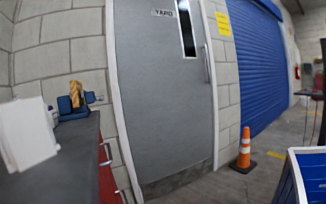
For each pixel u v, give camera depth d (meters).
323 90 0.605
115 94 0.826
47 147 0.160
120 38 0.826
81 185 0.107
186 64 1.055
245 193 0.859
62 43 0.662
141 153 0.939
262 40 1.945
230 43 1.286
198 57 1.103
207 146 1.216
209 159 1.246
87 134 0.271
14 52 0.500
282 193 0.309
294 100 2.841
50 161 0.147
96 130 0.316
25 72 0.560
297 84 3.036
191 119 1.108
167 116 1.010
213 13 1.167
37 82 0.608
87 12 0.708
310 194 0.279
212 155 1.261
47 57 0.626
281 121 2.078
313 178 0.285
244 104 1.639
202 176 1.231
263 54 1.931
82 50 0.727
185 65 1.051
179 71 1.031
